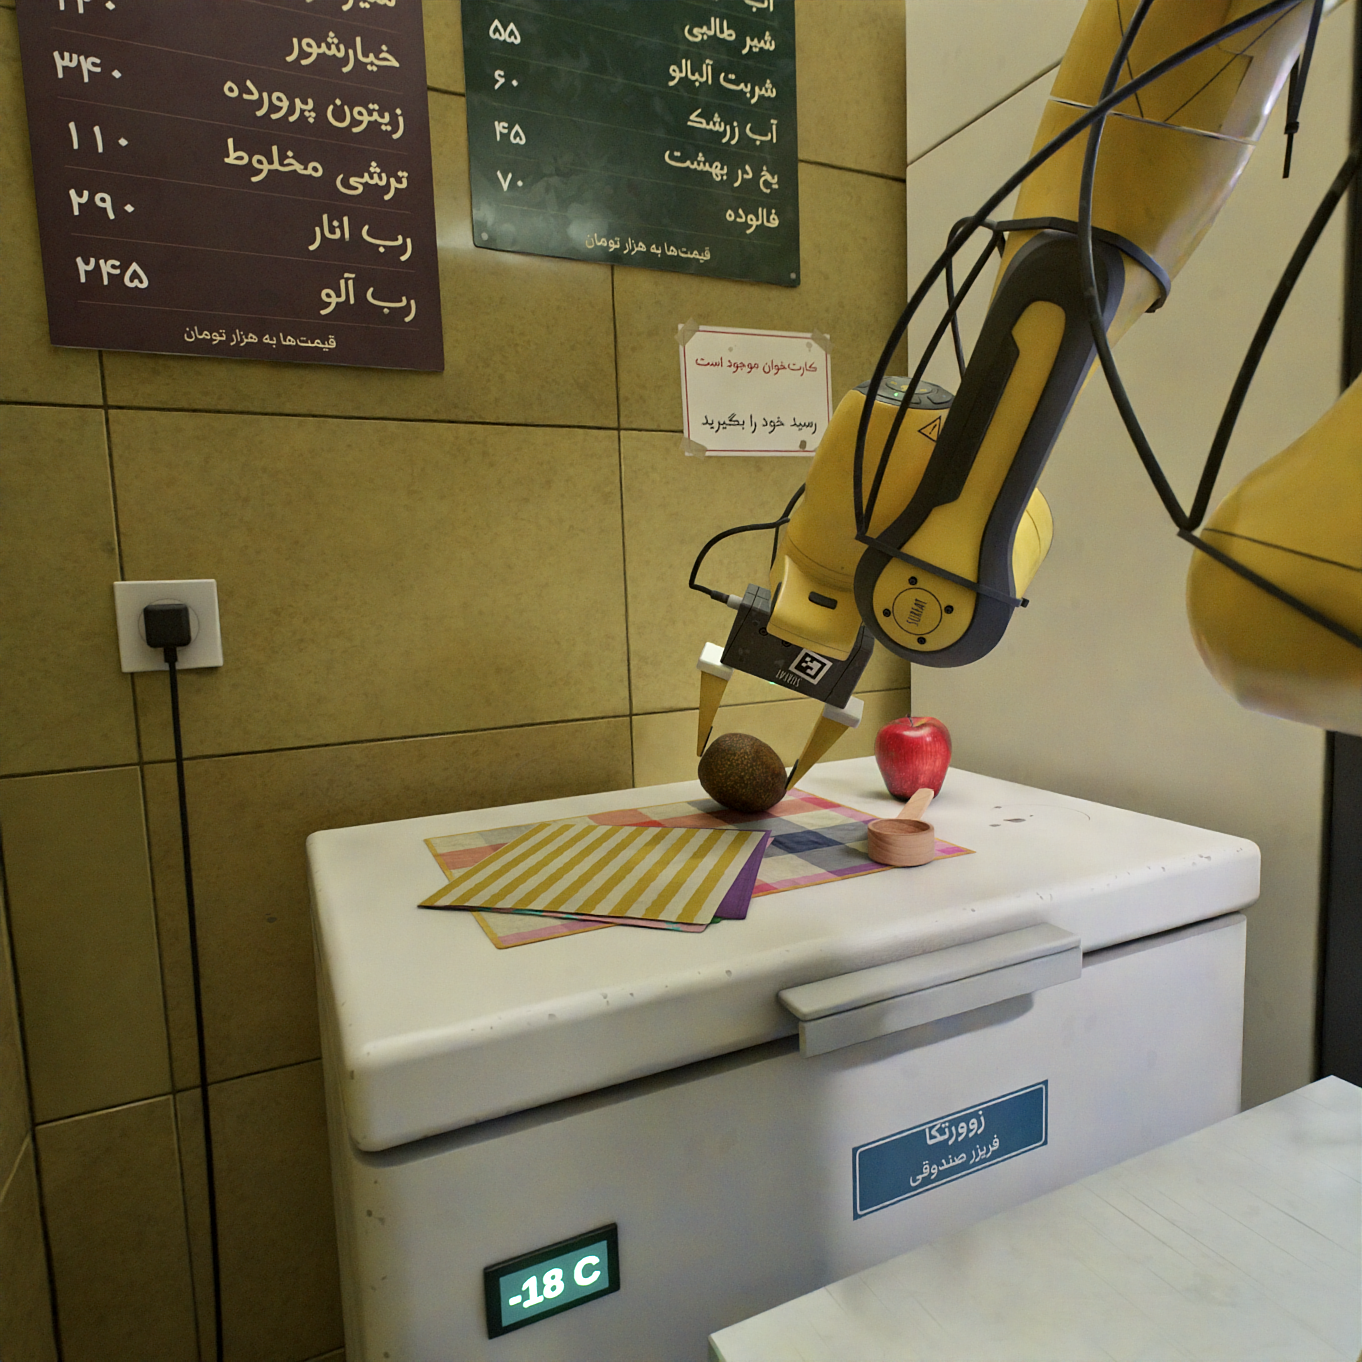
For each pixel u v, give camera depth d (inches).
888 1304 16.90
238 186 33.08
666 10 39.65
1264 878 30.74
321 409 35.21
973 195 40.37
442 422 37.28
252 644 34.86
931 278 15.65
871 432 23.78
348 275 34.85
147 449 32.89
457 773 38.61
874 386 17.36
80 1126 33.70
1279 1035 30.68
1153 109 17.39
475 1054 18.16
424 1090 17.78
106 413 32.36
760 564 44.02
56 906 32.84
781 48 42.14
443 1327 18.50
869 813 33.49
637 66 39.31
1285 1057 30.55
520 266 37.99
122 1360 34.93
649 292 40.53
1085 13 18.22
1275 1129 21.72
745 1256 21.54
